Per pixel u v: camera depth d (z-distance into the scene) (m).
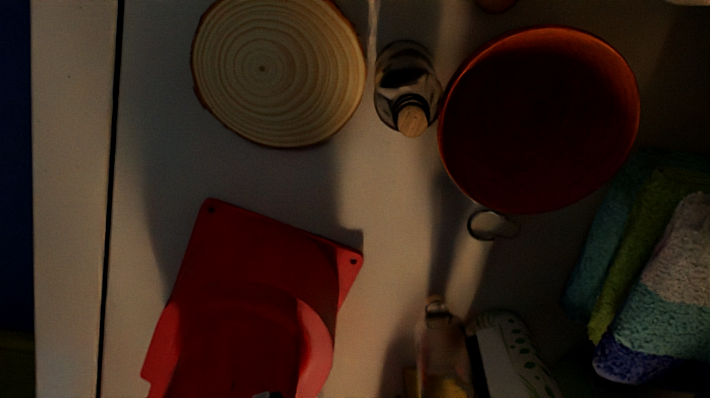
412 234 0.446
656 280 0.351
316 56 0.370
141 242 0.452
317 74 0.376
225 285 0.376
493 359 0.090
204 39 0.366
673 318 0.353
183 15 0.369
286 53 0.370
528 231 0.444
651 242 0.373
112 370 0.517
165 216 0.440
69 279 0.468
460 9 0.366
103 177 0.424
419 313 0.483
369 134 0.407
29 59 1.286
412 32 0.373
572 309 0.452
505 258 0.456
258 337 0.364
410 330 0.492
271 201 0.433
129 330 0.495
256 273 0.381
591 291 0.432
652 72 0.384
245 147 0.412
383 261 0.458
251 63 0.373
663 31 0.371
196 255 0.422
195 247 0.444
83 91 0.393
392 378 0.519
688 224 0.333
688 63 0.381
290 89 0.381
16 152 1.395
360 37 0.375
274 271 0.389
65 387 0.527
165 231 0.447
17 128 1.365
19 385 1.564
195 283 0.380
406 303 0.478
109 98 0.396
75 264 0.461
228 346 0.351
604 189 0.426
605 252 0.416
